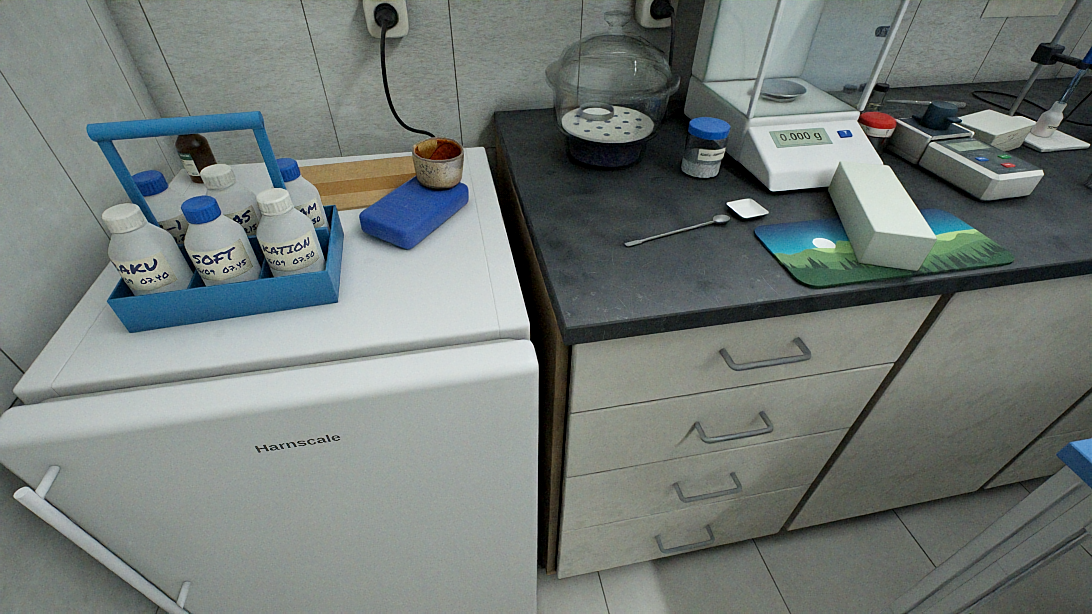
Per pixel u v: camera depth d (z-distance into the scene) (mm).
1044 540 580
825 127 829
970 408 932
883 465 1022
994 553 652
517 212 853
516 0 925
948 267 642
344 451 586
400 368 552
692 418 765
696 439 807
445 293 644
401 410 559
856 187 697
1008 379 887
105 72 792
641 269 638
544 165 858
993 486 1240
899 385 824
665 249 672
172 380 550
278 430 541
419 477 650
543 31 968
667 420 754
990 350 809
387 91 856
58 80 692
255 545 678
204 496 589
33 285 612
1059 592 1163
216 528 635
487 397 573
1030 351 838
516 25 952
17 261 594
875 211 648
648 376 675
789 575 1186
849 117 839
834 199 758
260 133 553
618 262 649
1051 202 781
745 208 755
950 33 1135
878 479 1064
